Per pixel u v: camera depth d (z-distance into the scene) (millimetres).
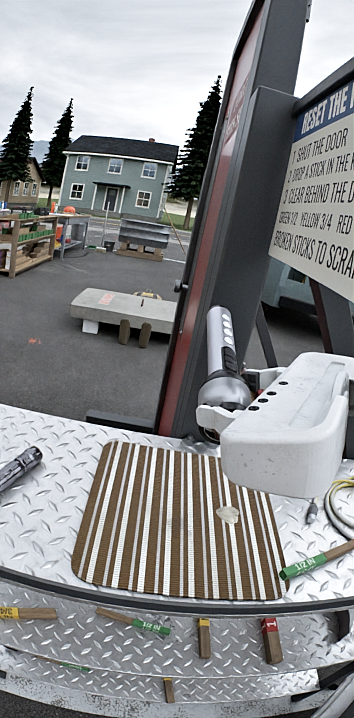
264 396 276
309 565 393
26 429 561
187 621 588
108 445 571
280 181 463
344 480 580
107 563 366
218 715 674
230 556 410
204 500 500
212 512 480
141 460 555
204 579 370
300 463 204
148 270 6807
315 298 585
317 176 333
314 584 380
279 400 266
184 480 532
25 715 534
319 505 530
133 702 689
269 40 406
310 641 553
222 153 1061
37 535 379
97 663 458
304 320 5661
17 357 2555
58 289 4466
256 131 431
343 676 588
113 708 653
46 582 304
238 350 574
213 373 346
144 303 3583
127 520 436
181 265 8226
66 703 627
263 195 473
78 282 4980
